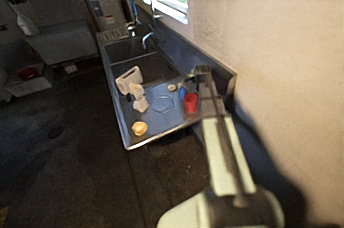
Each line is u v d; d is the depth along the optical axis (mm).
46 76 2773
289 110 562
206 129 447
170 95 1052
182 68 1246
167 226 449
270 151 735
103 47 1718
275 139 678
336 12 357
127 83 817
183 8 1148
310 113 497
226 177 361
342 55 375
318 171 547
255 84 664
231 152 398
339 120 432
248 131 835
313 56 431
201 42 932
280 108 594
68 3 2578
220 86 834
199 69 654
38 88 2748
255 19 551
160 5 1401
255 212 307
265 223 300
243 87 741
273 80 576
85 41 2611
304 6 408
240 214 307
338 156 469
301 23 428
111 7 2467
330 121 453
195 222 450
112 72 1423
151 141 792
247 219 303
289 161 652
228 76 758
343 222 533
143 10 1758
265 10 506
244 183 350
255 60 617
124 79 796
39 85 2723
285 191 744
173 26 1205
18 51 2746
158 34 1417
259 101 680
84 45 2644
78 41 2567
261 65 600
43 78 2681
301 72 476
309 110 497
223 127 415
